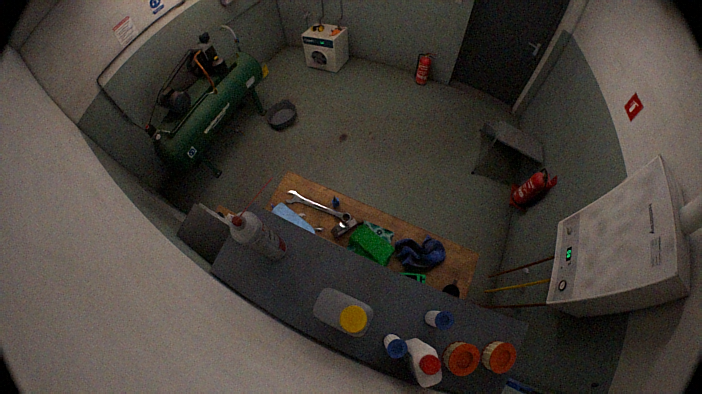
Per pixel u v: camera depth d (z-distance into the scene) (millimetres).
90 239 198
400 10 2188
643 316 326
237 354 246
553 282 819
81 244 165
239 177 2410
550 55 1663
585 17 955
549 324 965
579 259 691
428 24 2205
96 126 1225
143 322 164
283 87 2920
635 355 272
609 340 469
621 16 445
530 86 2163
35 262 61
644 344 251
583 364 550
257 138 2599
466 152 2455
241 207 2278
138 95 1567
